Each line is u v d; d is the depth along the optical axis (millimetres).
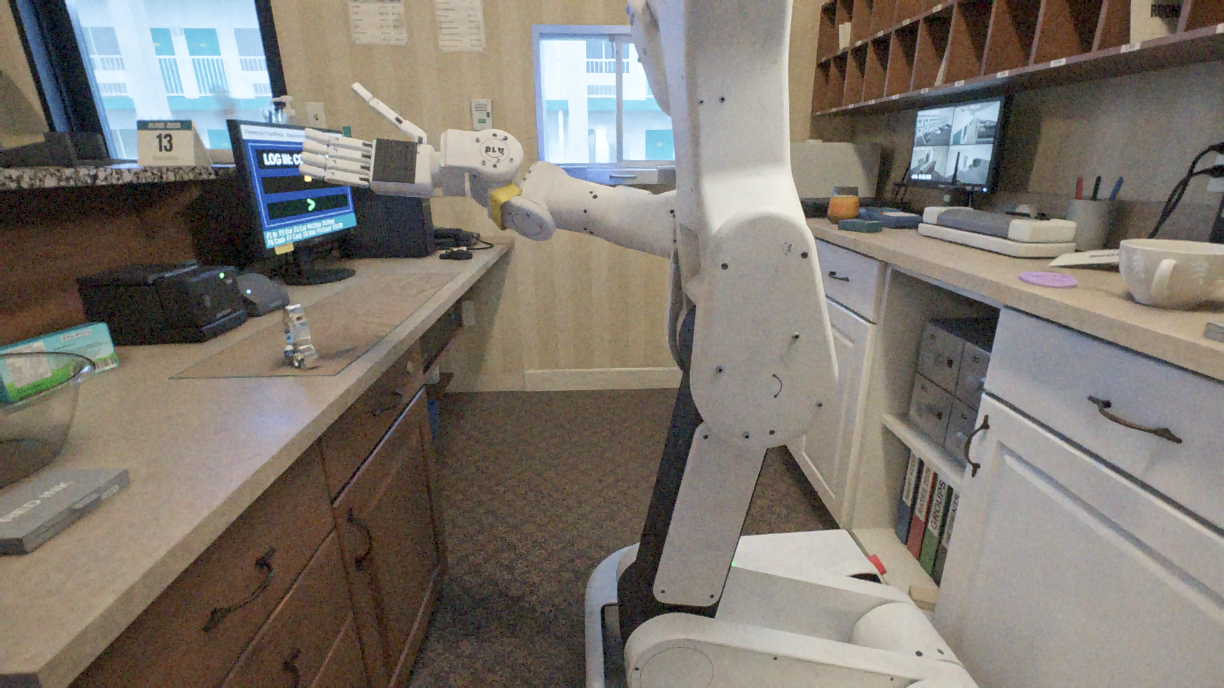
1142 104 1114
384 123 2267
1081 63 1009
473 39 2185
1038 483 815
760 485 1895
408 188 786
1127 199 1144
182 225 1408
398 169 782
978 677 954
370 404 947
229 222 1587
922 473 1331
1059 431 775
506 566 1520
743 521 700
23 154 1000
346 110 2243
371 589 948
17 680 362
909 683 754
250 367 885
